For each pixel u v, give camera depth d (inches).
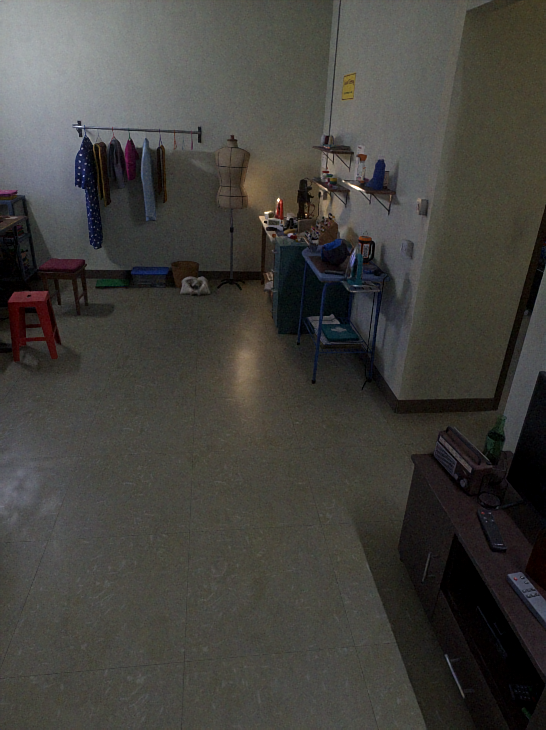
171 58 190.47
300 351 162.66
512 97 100.40
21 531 88.28
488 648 61.50
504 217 111.14
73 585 78.78
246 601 77.65
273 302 180.72
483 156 104.76
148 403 129.15
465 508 67.05
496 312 121.37
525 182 108.29
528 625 51.58
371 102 146.81
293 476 105.42
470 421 128.61
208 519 93.04
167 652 69.70
